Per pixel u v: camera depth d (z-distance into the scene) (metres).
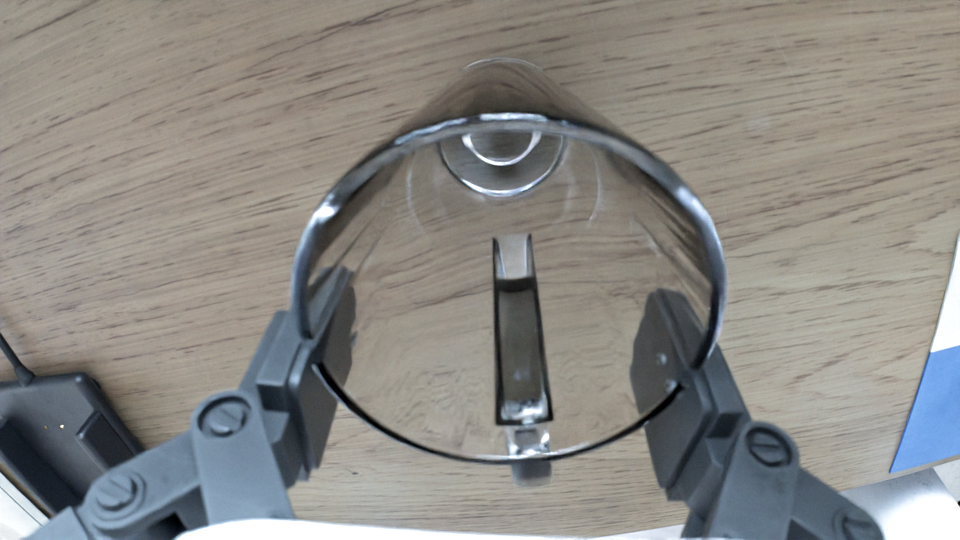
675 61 0.183
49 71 0.188
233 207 0.219
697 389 0.097
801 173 0.202
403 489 0.316
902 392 0.266
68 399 0.271
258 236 0.226
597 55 0.183
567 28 0.179
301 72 0.189
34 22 0.177
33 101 0.194
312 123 0.200
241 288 0.241
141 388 0.281
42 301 0.251
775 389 0.265
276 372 0.091
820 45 0.176
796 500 0.084
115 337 0.262
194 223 0.224
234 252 0.231
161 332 0.258
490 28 0.180
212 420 0.084
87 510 0.072
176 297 0.246
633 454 0.293
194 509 0.081
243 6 0.177
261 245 0.229
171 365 0.270
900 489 0.371
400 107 0.196
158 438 0.304
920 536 0.334
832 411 0.273
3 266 0.240
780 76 0.183
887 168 0.199
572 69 0.186
